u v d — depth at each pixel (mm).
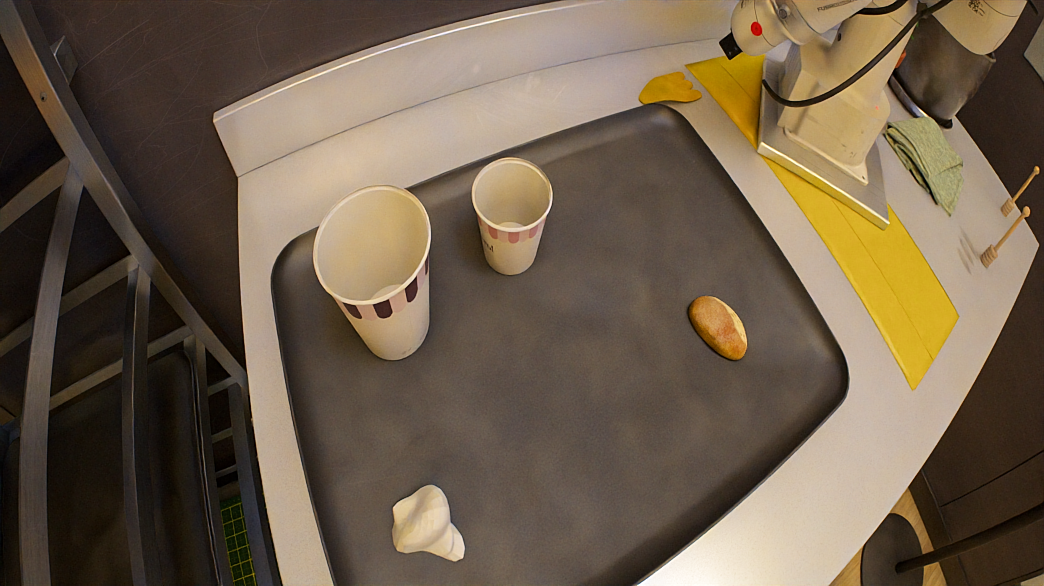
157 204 399
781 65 532
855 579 1160
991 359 921
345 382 335
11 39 160
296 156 442
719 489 316
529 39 487
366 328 297
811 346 378
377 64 425
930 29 506
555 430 332
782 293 401
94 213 351
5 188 252
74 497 377
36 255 322
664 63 558
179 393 468
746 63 584
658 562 281
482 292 379
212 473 431
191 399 463
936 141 533
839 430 346
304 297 365
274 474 300
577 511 306
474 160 451
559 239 409
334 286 303
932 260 454
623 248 410
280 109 402
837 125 448
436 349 354
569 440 329
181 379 477
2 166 238
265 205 411
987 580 936
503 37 471
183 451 437
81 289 360
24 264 314
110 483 399
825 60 454
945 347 395
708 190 453
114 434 428
